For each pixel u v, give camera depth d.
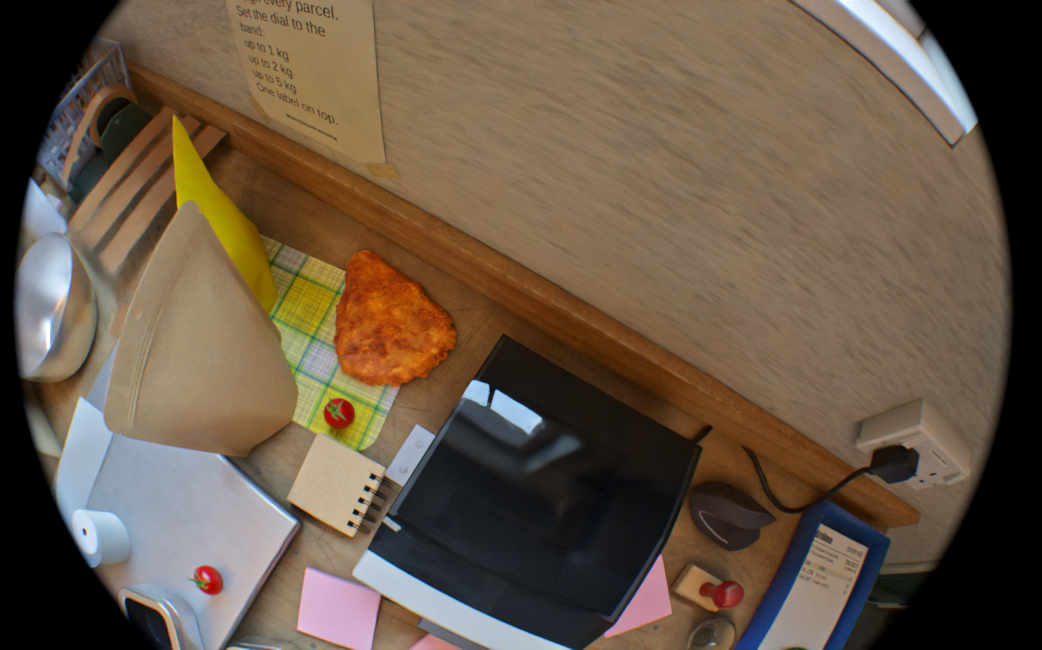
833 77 0.146
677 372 0.416
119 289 0.427
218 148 0.530
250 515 0.324
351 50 0.295
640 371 0.447
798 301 0.276
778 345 0.325
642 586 0.383
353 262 0.476
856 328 0.257
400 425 0.431
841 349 0.282
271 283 0.446
